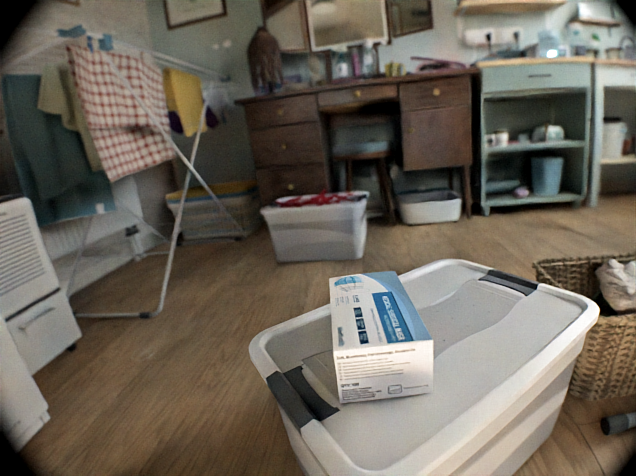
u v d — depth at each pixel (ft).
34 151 3.229
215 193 6.078
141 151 3.844
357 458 0.913
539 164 5.657
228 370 2.580
